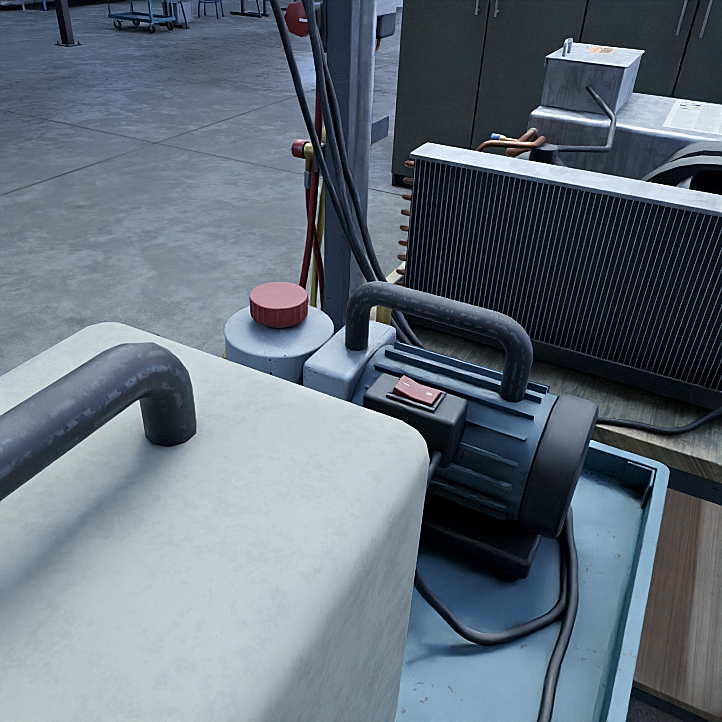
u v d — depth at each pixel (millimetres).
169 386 283
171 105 5351
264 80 6300
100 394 250
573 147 1126
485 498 559
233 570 248
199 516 269
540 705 508
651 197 867
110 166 4039
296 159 4311
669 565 1357
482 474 553
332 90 714
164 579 243
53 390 241
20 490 277
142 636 224
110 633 224
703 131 1341
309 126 781
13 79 5887
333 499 280
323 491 284
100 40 7767
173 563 249
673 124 1379
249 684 217
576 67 1405
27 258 2953
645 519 643
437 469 573
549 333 1030
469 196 983
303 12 826
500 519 571
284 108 5427
